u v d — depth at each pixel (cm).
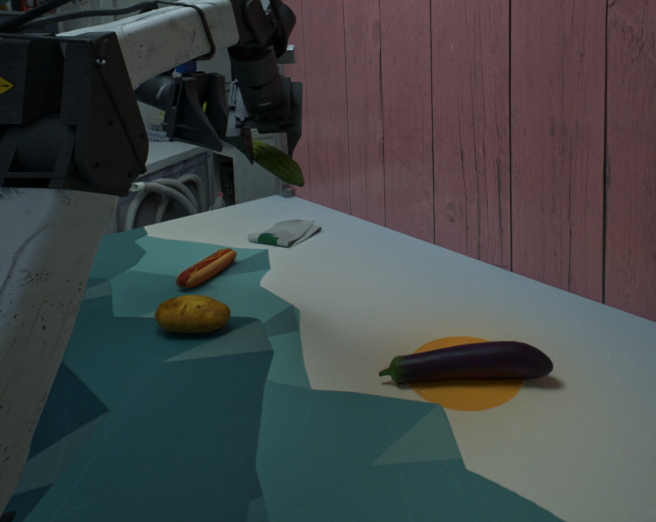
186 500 51.0
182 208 174.6
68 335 39.0
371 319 81.8
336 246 113.0
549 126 89.5
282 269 101.8
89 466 56.6
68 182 37.5
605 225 83.7
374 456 54.1
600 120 82.8
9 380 36.0
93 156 38.1
